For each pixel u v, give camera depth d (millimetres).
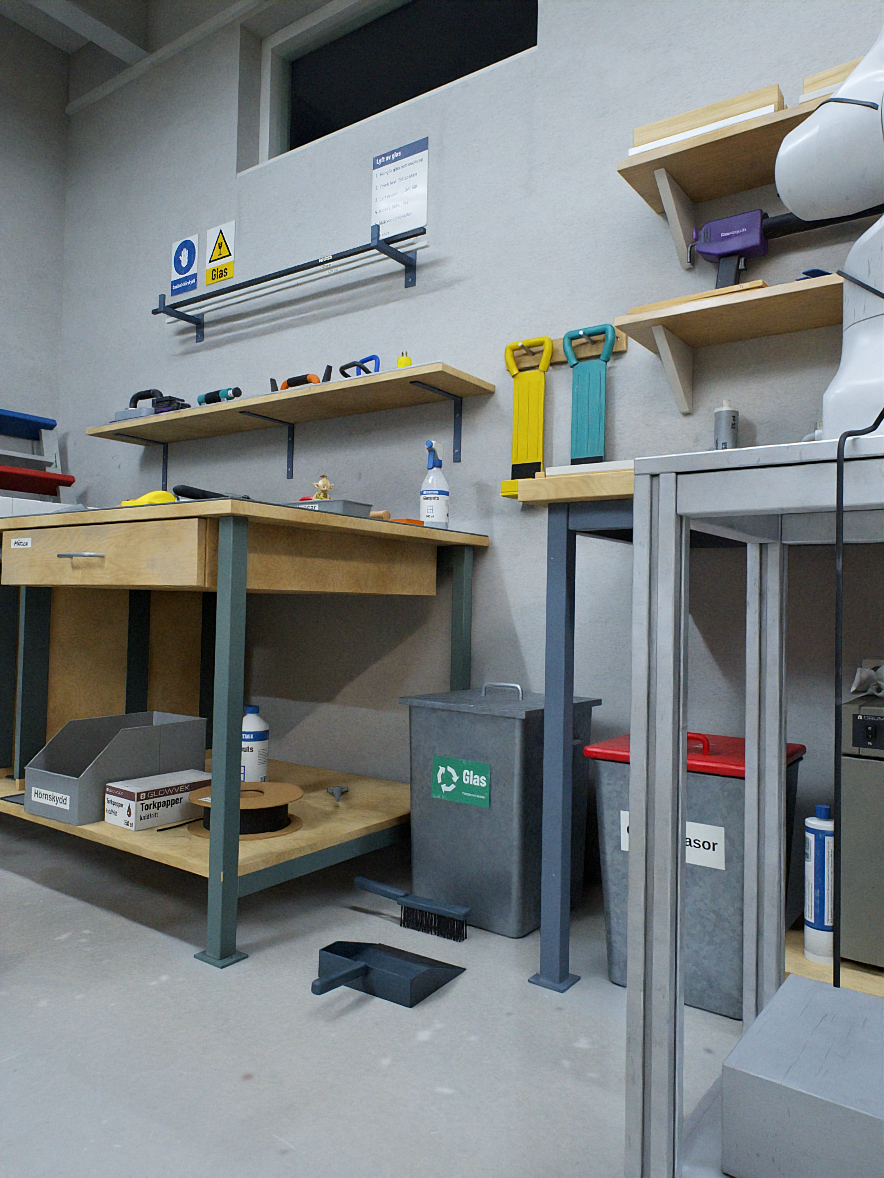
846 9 1773
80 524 1826
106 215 3379
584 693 2069
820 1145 723
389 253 2350
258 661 2762
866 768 1259
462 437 2313
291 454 2697
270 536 1728
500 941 1665
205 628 2613
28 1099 1111
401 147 2475
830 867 1283
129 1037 1272
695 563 1918
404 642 2406
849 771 1273
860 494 658
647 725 757
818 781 1749
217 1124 1066
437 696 1884
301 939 1654
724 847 1367
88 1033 1282
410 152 2455
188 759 2067
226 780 1547
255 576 1695
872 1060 784
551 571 1505
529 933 1709
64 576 1845
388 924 1741
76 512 1817
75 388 3468
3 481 3118
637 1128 746
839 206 858
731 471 719
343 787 2186
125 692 2388
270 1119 1078
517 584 2193
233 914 1561
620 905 1473
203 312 2923
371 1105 1113
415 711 1836
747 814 1037
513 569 2202
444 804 1784
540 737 1719
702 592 1906
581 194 2124
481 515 2267
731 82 1910
